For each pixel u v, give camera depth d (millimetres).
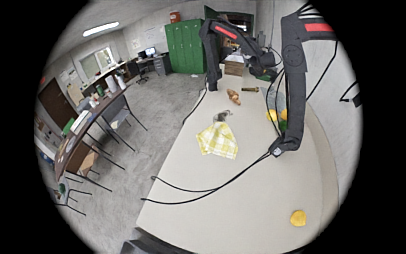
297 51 102
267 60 285
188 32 2128
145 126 1692
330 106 207
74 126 683
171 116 1813
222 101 556
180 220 207
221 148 357
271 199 214
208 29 350
